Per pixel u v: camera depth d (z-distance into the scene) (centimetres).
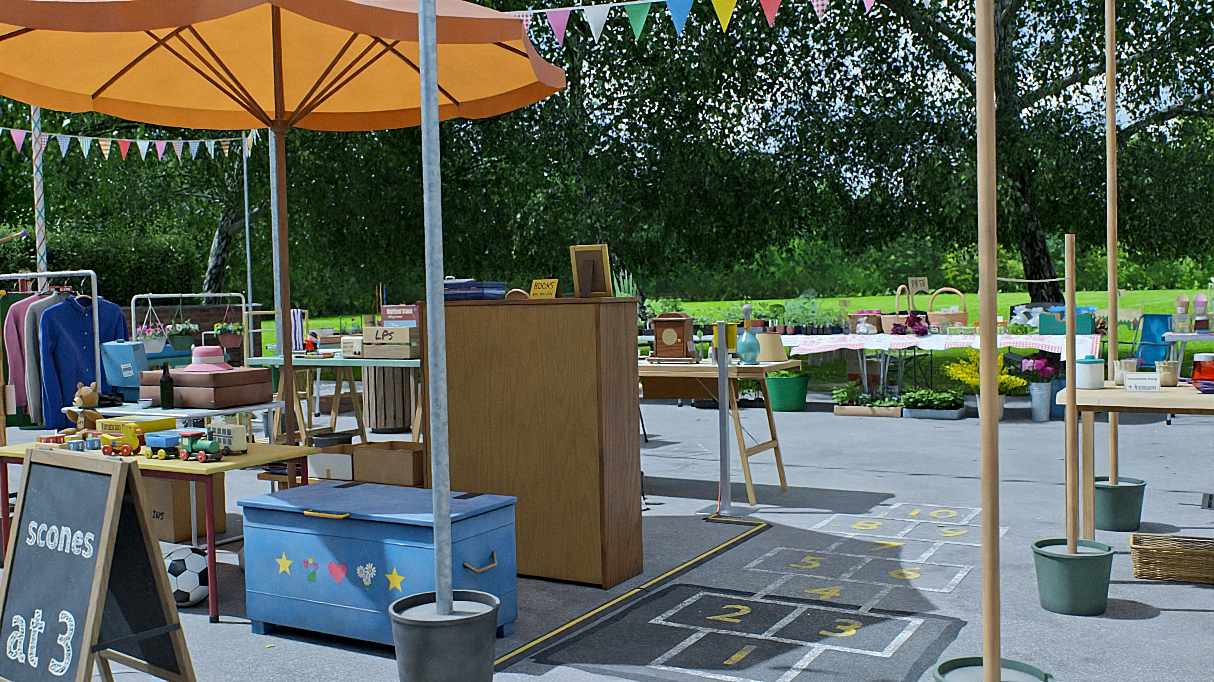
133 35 483.5
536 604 405.0
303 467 428.7
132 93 535.1
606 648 352.7
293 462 431.7
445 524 302.7
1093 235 1172.2
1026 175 1496.5
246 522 375.7
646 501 599.5
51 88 495.3
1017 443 782.1
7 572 289.5
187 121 555.7
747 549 482.8
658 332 603.0
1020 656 335.3
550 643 358.6
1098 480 519.8
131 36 483.7
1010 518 532.9
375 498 372.6
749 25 1410.9
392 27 376.6
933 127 1517.9
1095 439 792.1
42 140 1150.0
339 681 328.2
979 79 254.2
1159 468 663.5
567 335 425.4
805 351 993.7
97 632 260.3
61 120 1642.2
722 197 1246.3
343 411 1115.9
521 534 440.4
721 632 365.8
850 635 359.8
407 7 387.5
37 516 286.3
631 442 438.8
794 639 357.1
